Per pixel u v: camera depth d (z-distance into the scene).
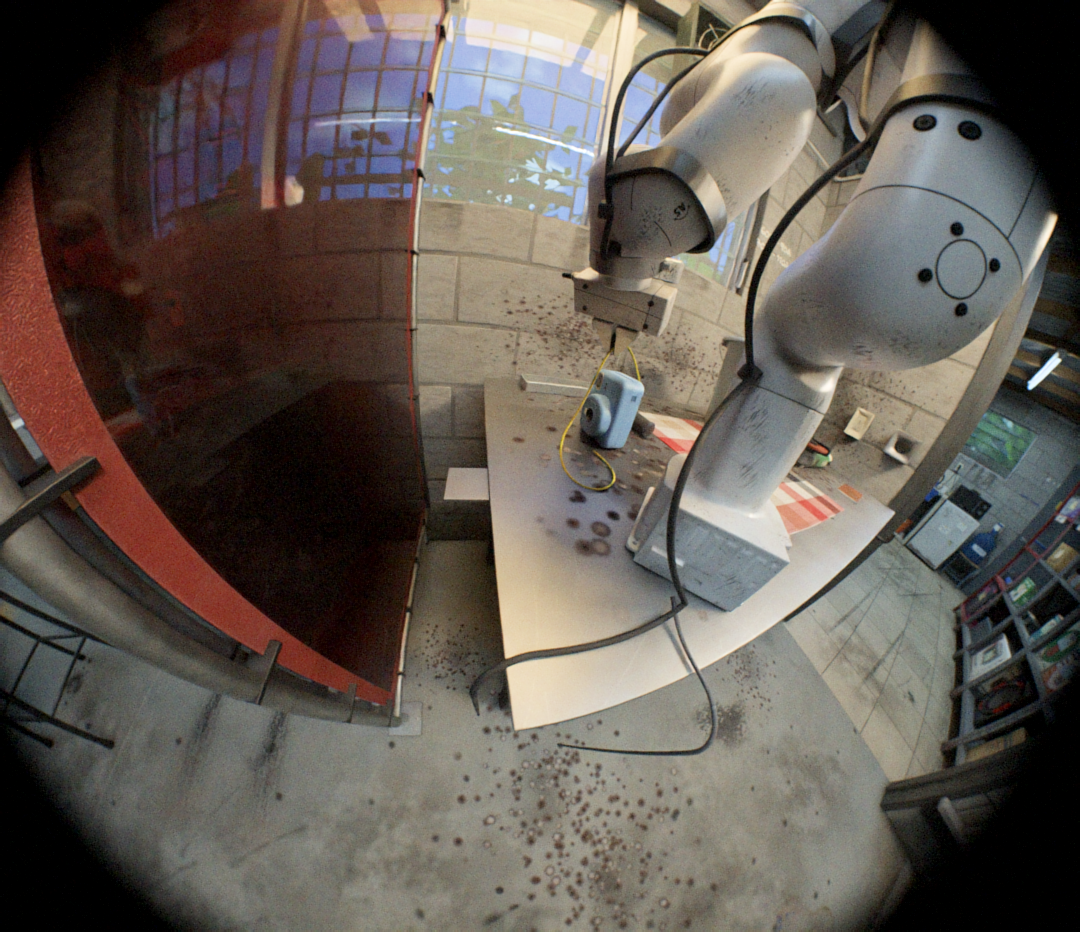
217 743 0.240
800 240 0.569
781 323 0.107
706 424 0.120
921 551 1.173
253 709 0.368
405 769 0.393
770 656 0.715
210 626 0.246
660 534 0.181
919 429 0.348
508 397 0.561
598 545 0.217
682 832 0.263
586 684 0.117
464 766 0.432
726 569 0.151
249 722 0.333
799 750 0.366
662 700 0.623
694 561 0.166
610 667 0.126
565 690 0.113
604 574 0.191
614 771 0.440
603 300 0.233
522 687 0.113
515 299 0.642
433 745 0.466
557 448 0.373
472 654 0.732
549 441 0.391
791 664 0.663
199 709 0.279
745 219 0.584
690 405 0.887
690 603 0.169
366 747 0.413
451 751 0.461
